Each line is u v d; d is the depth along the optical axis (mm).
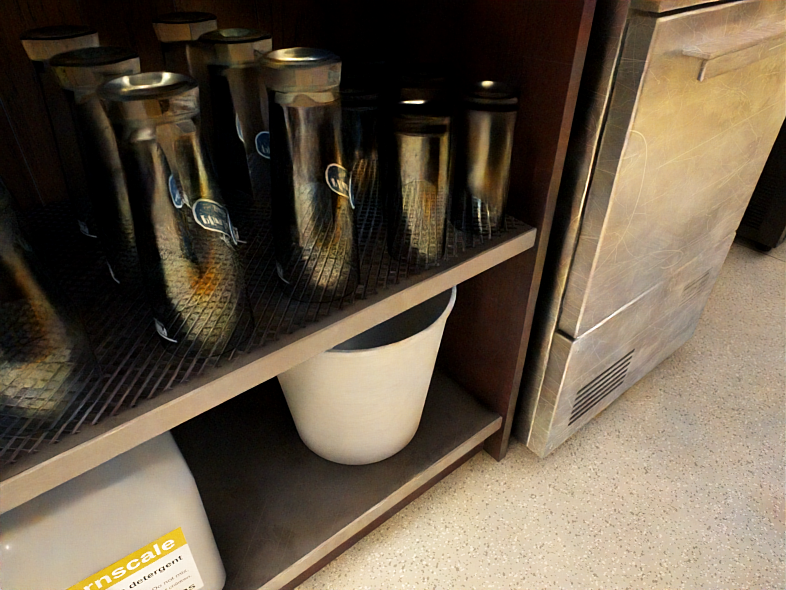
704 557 750
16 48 590
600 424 937
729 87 642
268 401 845
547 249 678
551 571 734
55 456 375
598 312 708
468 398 850
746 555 752
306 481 730
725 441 909
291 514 691
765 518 797
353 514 691
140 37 659
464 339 821
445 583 721
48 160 658
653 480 848
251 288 535
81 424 398
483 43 592
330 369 607
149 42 668
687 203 728
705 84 598
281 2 746
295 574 647
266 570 634
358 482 729
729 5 551
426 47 660
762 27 612
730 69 555
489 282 729
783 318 1172
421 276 552
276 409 832
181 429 800
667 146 610
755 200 1348
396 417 697
